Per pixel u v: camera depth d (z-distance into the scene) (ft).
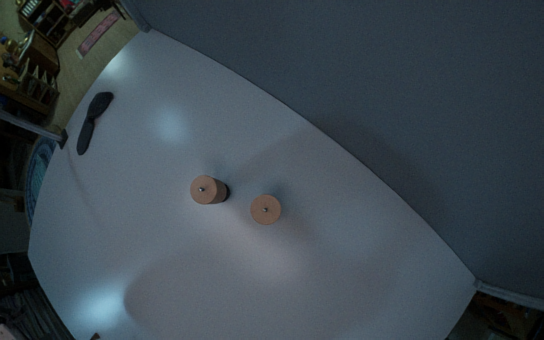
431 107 0.555
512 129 0.293
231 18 0.845
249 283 1.233
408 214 1.322
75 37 5.134
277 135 1.394
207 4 0.811
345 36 0.576
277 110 1.423
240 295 1.217
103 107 1.391
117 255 1.221
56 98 4.476
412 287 1.225
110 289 1.160
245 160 1.363
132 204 1.295
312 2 0.514
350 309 1.205
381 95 0.713
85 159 1.340
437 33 0.320
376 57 0.567
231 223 1.296
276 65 1.043
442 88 0.454
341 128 1.187
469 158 0.552
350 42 0.587
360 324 1.180
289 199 1.328
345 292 1.229
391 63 0.542
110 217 1.270
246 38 0.957
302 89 1.102
